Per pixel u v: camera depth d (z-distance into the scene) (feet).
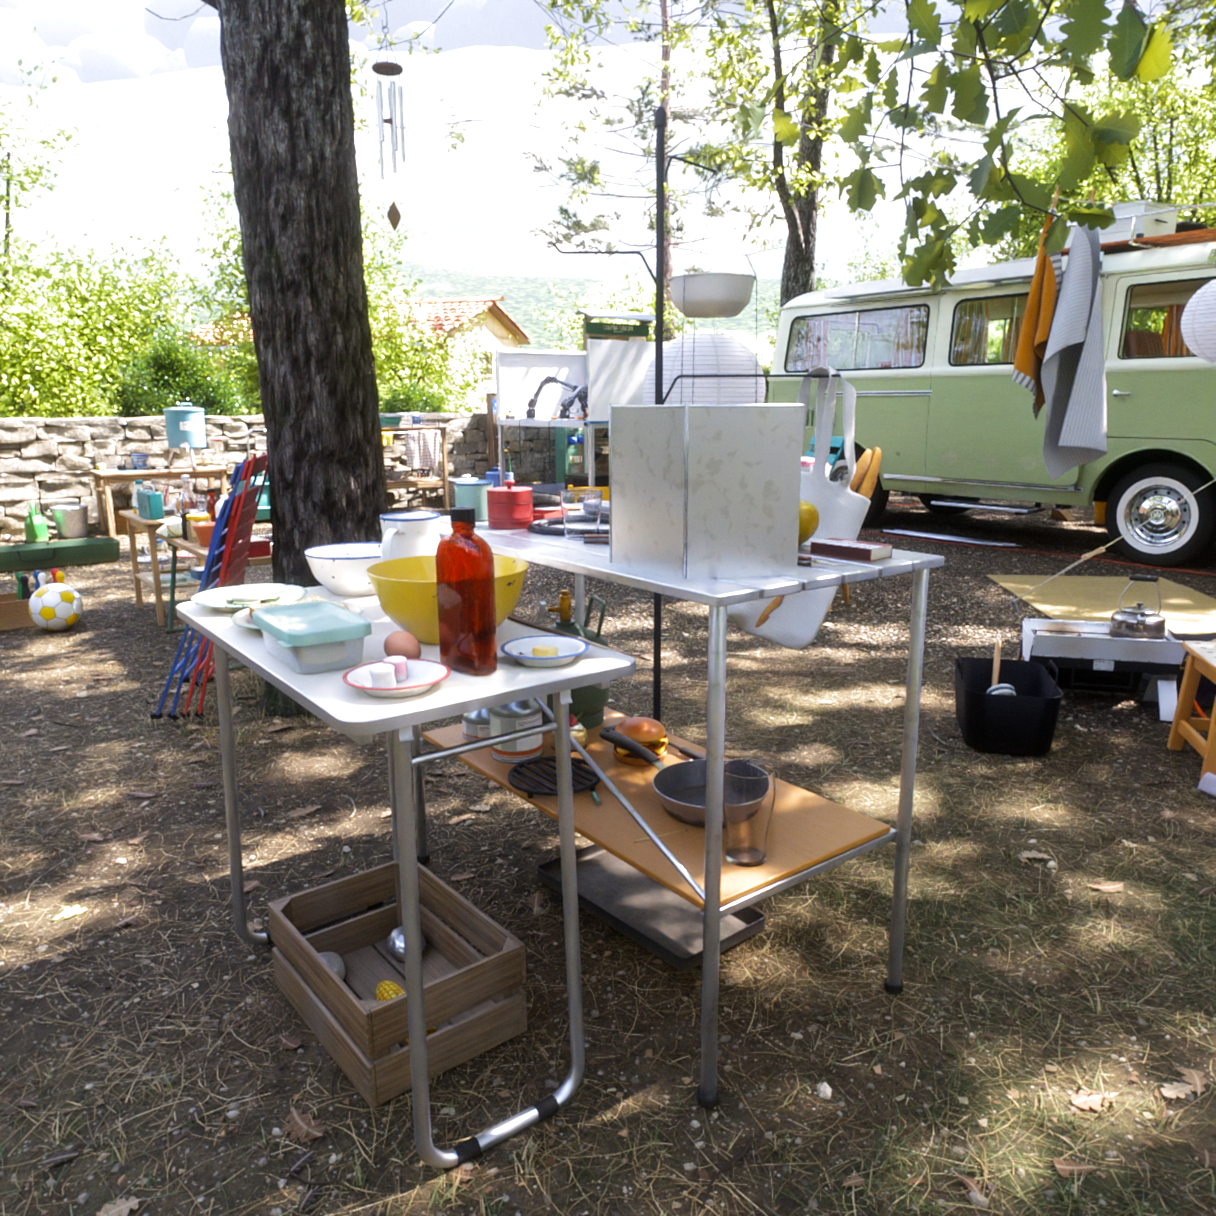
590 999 5.403
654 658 8.655
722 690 4.113
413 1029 3.965
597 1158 4.268
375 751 9.261
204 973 5.657
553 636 4.363
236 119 9.311
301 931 6.043
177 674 11.804
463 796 8.191
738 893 4.547
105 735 9.701
